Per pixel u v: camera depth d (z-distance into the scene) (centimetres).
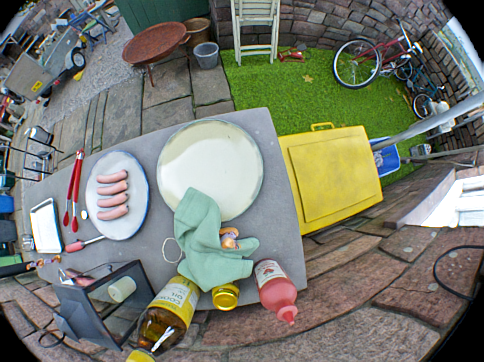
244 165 36.0
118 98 137.3
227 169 36.3
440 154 68.6
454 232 13.5
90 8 92.5
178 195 34.8
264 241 34.2
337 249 50.2
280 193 35.8
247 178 35.3
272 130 38.2
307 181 68.1
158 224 34.7
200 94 135.0
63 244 32.4
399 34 82.5
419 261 18.2
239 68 139.9
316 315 22.5
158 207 35.4
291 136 72.6
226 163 36.5
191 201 33.8
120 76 144.2
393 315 10.9
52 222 33.6
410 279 15.6
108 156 35.6
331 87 137.8
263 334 21.8
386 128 131.6
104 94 139.1
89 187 34.4
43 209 34.3
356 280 27.8
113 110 134.9
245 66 140.4
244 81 137.0
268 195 35.8
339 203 66.4
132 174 35.7
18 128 144.7
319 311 23.3
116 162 36.0
